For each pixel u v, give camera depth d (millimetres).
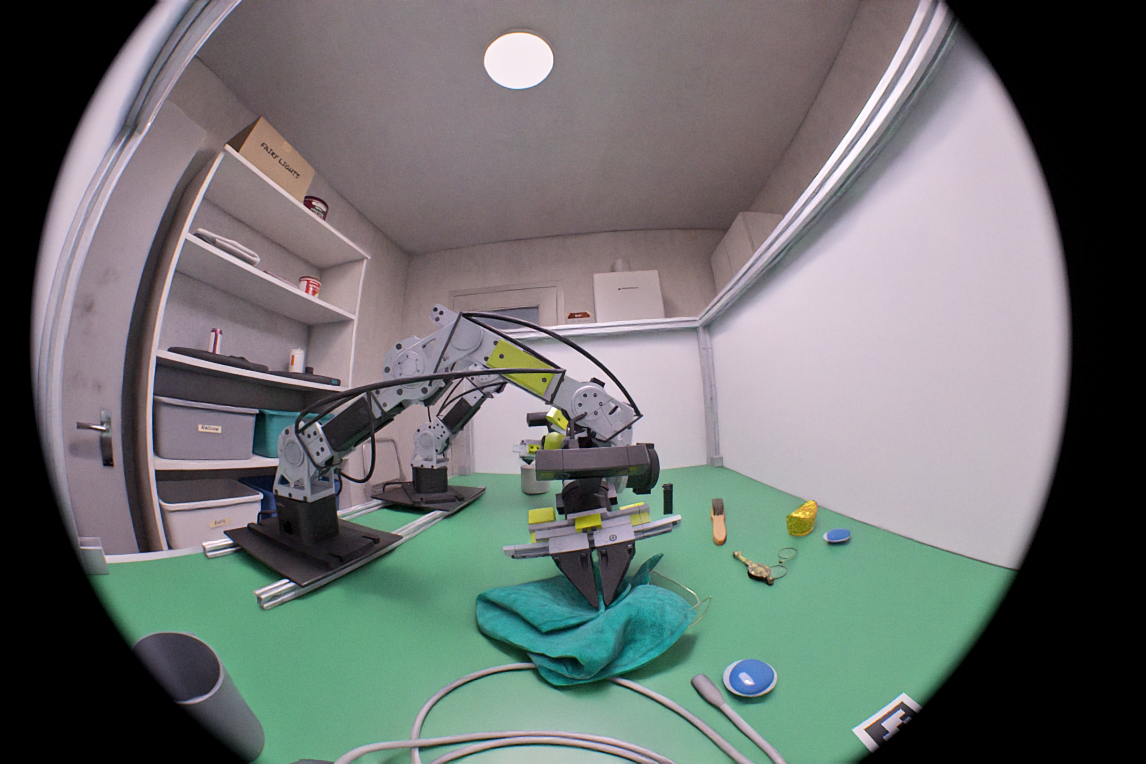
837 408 407
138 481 286
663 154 1407
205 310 695
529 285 2175
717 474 874
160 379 480
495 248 2279
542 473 317
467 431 1197
